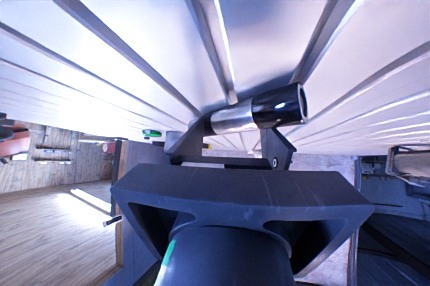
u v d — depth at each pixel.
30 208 1.788
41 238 1.257
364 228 2.160
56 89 0.091
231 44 0.051
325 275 0.614
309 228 0.053
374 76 0.056
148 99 0.117
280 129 0.196
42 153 2.749
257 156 0.656
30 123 2.492
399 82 0.052
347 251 0.599
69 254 1.133
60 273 0.934
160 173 0.051
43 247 1.150
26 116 0.201
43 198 2.201
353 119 0.118
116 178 0.523
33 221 1.507
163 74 0.077
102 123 0.244
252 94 0.095
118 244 0.926
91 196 2.723
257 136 0.276
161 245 0.071
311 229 0.051
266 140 0.101
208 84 0.086
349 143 0.262
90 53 0.055
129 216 0.052
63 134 3.284
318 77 0.064
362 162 2.931
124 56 0.060
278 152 0.074
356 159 0.645
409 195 2.449
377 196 2.680
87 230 1.627
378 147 0.279
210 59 0.062
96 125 0.271
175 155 0.067
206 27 0.051
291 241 0.062
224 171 0.050
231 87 0.108
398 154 0.219
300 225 0.055
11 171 2.240
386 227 2.238
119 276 0.828
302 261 0.053
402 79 0.050
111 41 0.051
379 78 0.053
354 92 0.073
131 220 0.053
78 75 0.073
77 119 0.214
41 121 0.252
